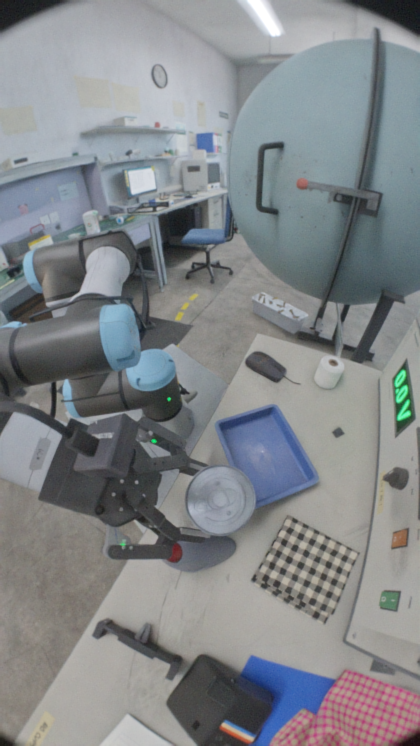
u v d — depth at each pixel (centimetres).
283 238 63.2
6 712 35.9
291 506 32.9
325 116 34.3
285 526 30.3
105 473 12.6
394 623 14.0
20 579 76.6
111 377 41.2
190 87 213.7
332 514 31.4
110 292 24.2
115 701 15.9
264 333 181.0
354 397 45.4
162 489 46.7
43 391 152.1
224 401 46.6
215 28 147.7
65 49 86.0
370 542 26.1
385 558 21.2
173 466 23.3
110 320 18.9
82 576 80.8
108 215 186.1
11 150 108.5
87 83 119.9
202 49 185.9
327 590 24.4
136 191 217.9
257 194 52.4
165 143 234.8
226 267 248.4
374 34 19.5
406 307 208.5
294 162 44.7
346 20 98.1
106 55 113.0
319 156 40.4
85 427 18.3
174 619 23.6
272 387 48.3
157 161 239.4
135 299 227.2
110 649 20.6
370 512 30.7
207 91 242.4
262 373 49.9
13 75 74.6
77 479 15.5
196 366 69.6
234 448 39.6
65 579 79.3
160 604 24.9
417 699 11.5
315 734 11.2
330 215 48.8
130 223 162.8
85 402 40.4
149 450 52.7
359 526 29.6
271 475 36.1
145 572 27.7
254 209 63.3
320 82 30.9
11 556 82.9
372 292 65.9
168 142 236.7
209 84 237.1
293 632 21.6
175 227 280.6
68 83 108.4
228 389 48.5
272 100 40.0
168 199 249.3
